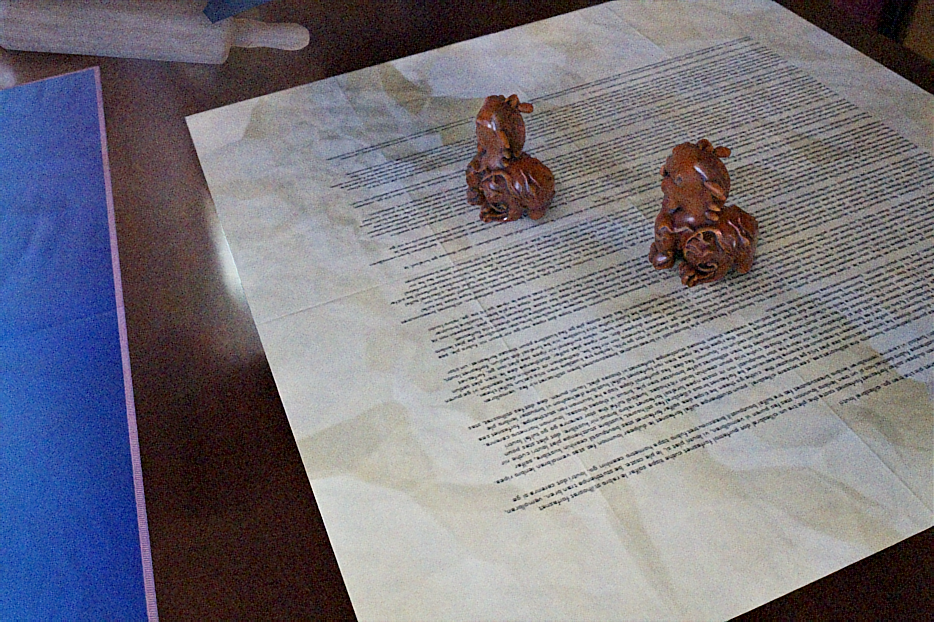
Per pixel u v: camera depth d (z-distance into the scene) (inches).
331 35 37.32
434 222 27.07
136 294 25.95
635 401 21.04
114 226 28.57
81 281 26.61
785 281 23.53
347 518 19.42
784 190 26.43
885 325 21.96
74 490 20.71
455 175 28.80
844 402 20.32
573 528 18.64
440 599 17.73
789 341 21.92
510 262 25.31
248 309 24.97
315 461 20.69
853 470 18.93
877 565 17.23
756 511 18.45
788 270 23.84
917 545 17.45
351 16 38.50
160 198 29.56
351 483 20.12
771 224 25.33
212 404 22.39
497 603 17.53
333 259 26.23
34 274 27.09
